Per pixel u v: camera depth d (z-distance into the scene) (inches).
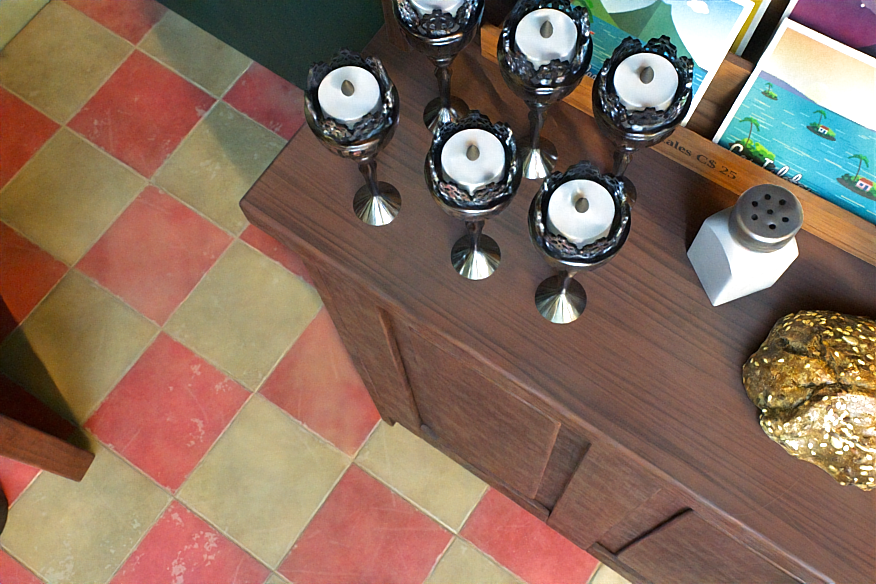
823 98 24.17
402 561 53.67
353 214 26.57
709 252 23.91
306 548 54.20
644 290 25.34
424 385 37.99
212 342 58.89
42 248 61.82
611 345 24.84
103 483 56.13
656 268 25.54
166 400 57.72
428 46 22.62
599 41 26.28
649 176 26.52
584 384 24.51
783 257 22.81
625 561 44.69
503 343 25.01
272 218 26.65
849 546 22.84
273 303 59.61
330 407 57.04
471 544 53.88
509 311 25.32
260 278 60.26
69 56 66.85
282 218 26.64
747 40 26.01
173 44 66.84
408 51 28.18
